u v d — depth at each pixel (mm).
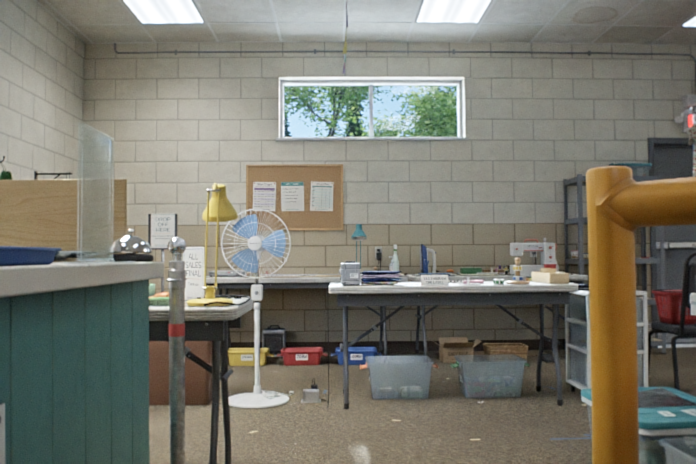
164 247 5217
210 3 5274
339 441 3187
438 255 6212
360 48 6271
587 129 6285
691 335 3979
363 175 6226
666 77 6321
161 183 6187
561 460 2845
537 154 6267
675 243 6339
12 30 4789
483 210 6237
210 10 5427
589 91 6299
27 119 5048
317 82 6355
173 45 6236
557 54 6306
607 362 1120
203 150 6205
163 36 6057
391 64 6270
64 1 5167
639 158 6284
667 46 6333
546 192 6255
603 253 1128
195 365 3964
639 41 6239
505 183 6250
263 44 6254
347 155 6231
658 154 6447
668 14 5518
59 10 5356
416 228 6218
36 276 728
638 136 6293
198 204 6187
